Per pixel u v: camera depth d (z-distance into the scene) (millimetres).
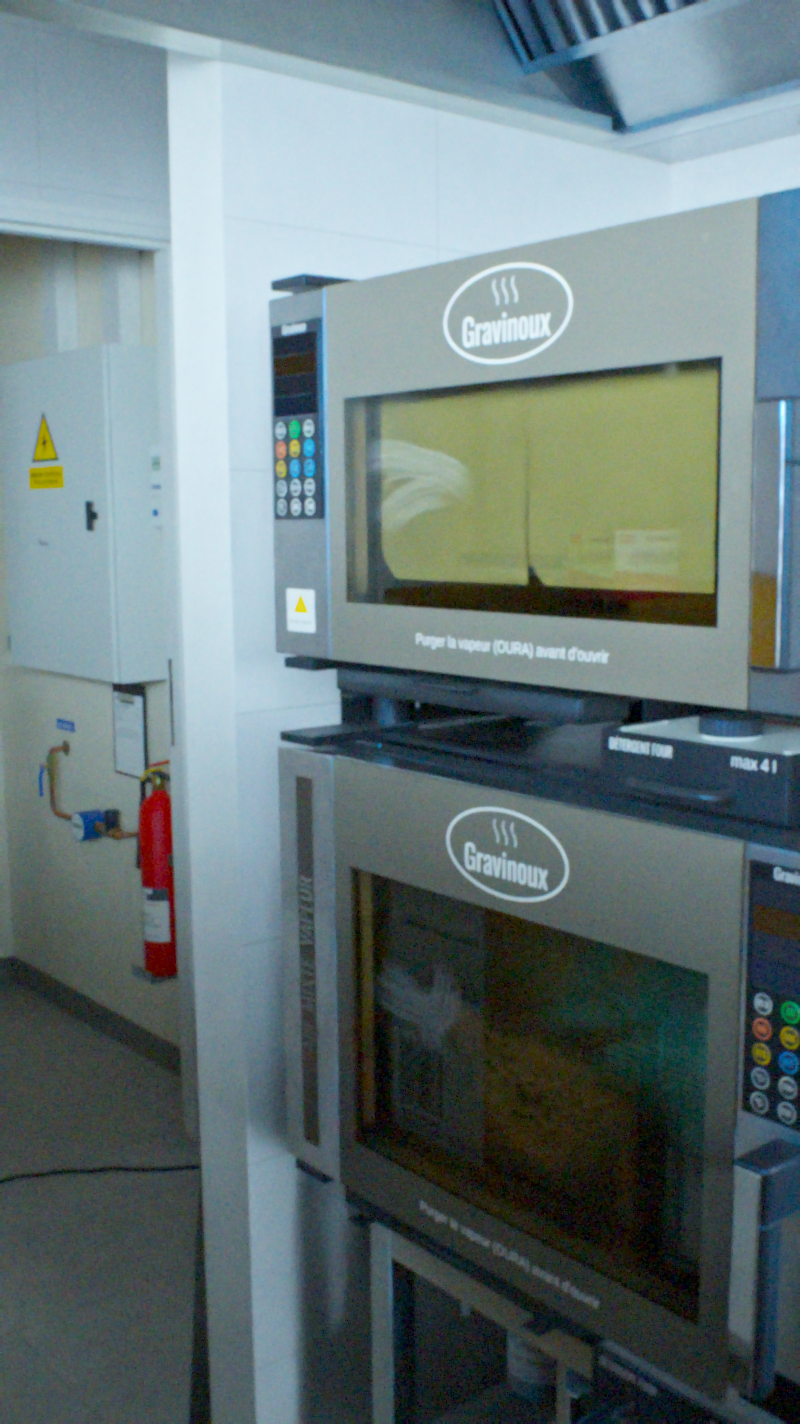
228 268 1679
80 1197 3002
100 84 2808
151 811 3413
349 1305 1981
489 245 1938
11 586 3770
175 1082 3620
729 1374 1079
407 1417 1741
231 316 1689
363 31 1738
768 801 1112
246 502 1731
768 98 1807
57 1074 3675
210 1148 1913
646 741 1204
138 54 2854
